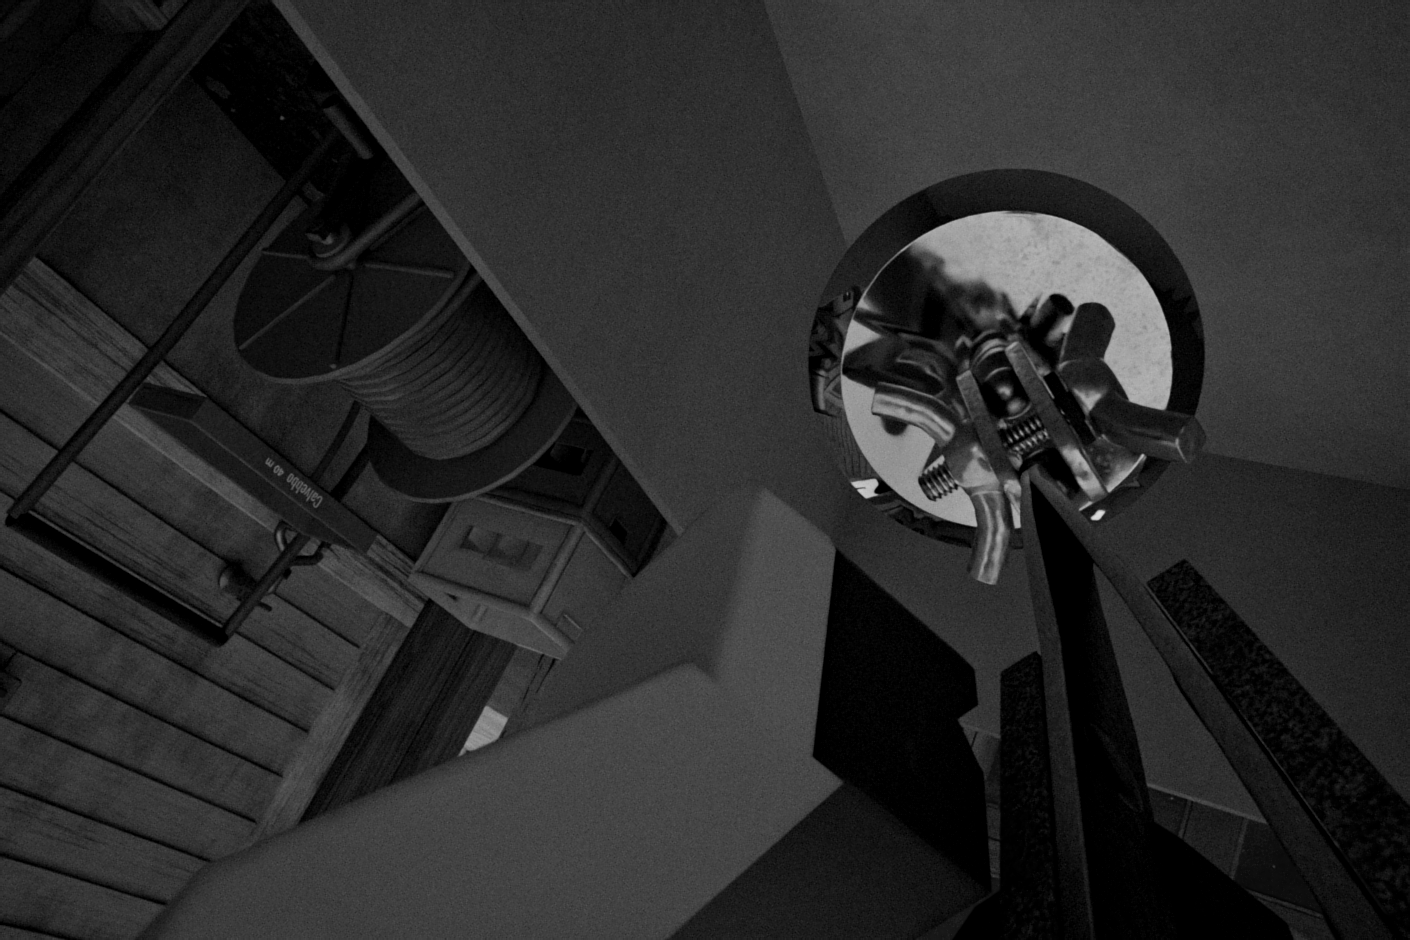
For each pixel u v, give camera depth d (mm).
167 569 2279
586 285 243
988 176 147
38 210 1421
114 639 2199
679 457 292
